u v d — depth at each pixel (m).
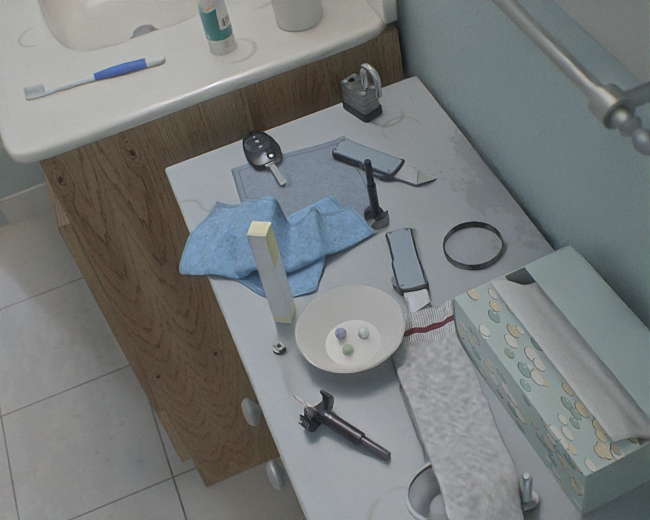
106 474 1.848
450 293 0.989
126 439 1.896
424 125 1.171
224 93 1.201
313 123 1.206
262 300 1.022
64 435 1.925
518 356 0.839
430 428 0.851
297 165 1.156
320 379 0.941
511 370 0.830
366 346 0.953
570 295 0.875
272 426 0.913
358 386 0.929
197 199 1.144
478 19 0.995
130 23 1.576
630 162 0.795
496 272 0.998
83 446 1.900
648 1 0.635
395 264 1.010
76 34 1.562
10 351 2.099
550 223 1.020
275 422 0.916
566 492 0.816
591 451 0.767
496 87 1.020
